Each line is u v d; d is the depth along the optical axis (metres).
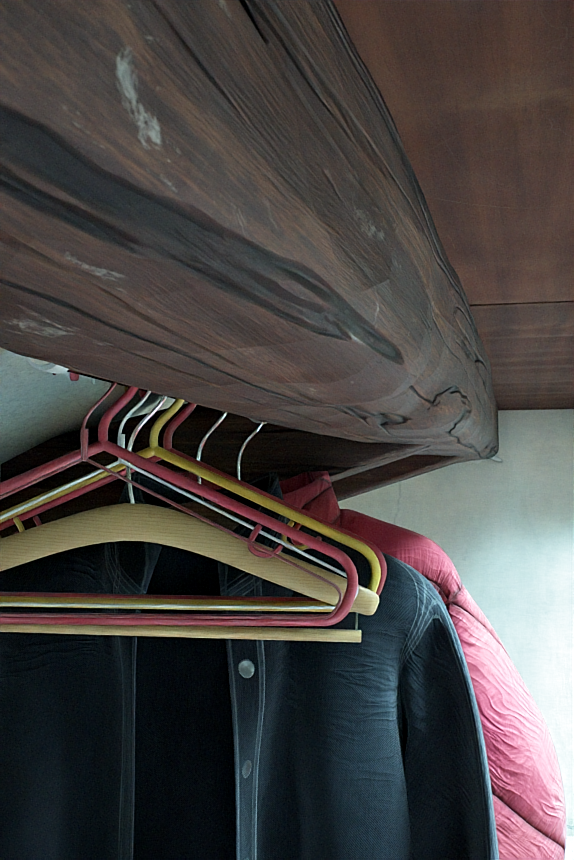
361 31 0.330
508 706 0.907
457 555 1.910
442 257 0.627
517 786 0.886
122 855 0.825
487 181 0.490
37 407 1.019
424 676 0.832
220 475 0.785
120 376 0.421
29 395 0.969
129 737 0.815
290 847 0.831
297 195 0.270
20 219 0.209
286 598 0.778
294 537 0.674
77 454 0.668
